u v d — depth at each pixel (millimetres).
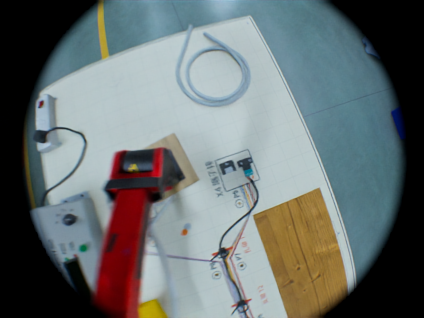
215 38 499
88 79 489
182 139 466
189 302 403
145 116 474
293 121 480
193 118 475
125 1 1548
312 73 1448
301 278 414
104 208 434
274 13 1545
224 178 453
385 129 1390
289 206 442
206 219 436
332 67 1466
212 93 487
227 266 420
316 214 440
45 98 443
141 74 493
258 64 505
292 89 1418
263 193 449
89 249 357
